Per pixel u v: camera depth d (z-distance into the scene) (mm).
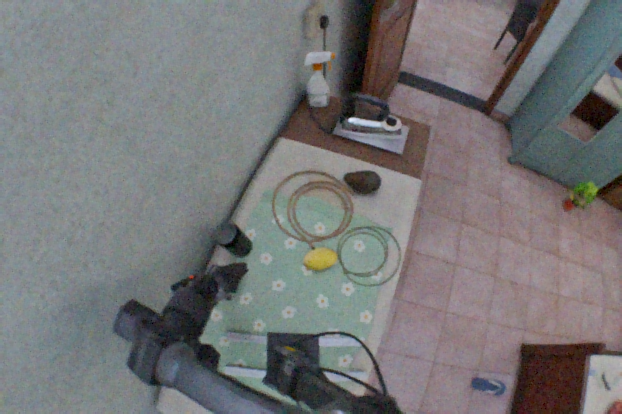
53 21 112
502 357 1297
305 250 683
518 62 1590
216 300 395
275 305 614
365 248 700
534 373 1122
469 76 2416
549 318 1412
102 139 252
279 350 418
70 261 232
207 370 211
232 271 558
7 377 97
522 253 1603
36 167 159
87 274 267
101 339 298
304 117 897
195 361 217
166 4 255
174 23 289
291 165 792
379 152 857
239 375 511
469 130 2042
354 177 739
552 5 1098
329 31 939
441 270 1511
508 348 1322
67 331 223
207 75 426
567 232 1716
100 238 288
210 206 603
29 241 161
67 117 185
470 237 1620
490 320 1395
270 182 761
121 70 240
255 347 563
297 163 797
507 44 2998
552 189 1883
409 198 781
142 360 195
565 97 1246
